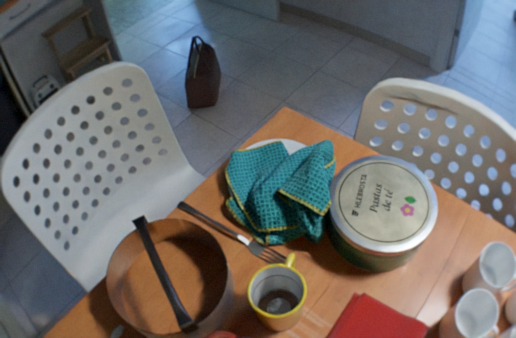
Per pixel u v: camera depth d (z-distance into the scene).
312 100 1.973
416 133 0.787
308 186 0.615
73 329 0.568
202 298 0.604
